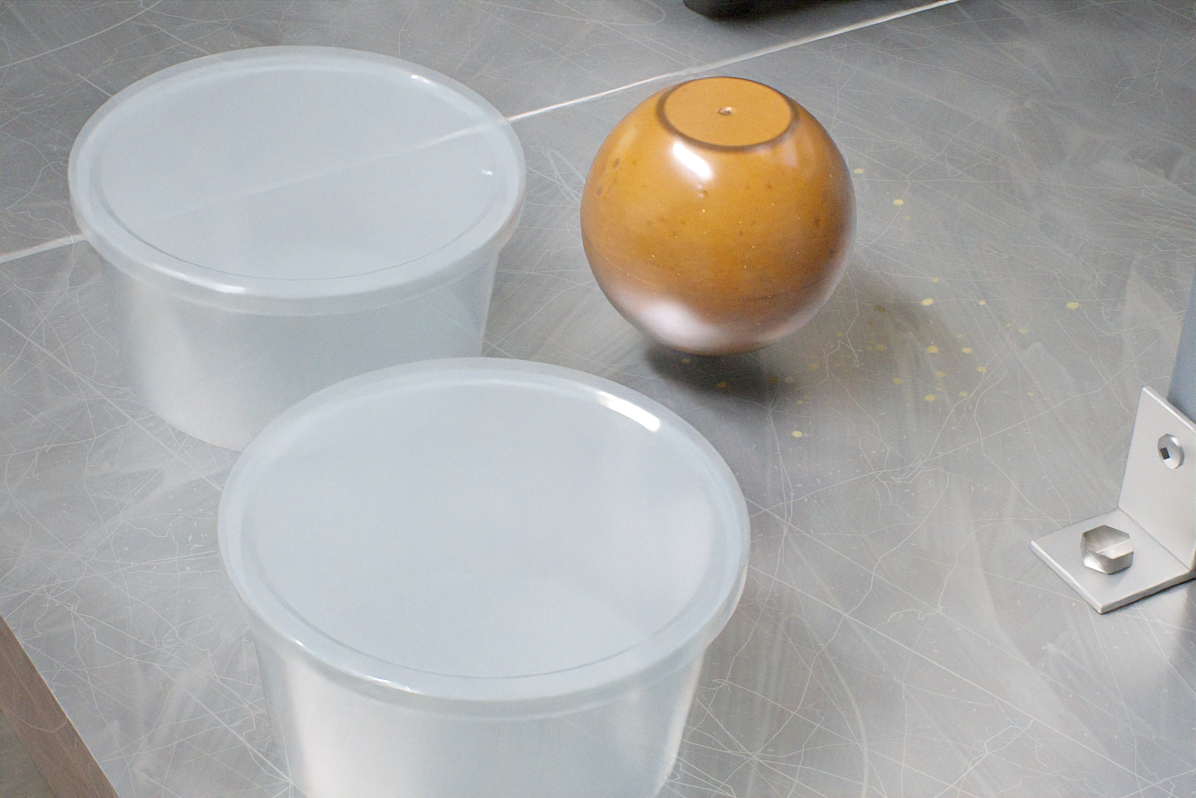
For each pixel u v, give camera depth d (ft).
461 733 2.433
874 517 2.687
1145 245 3.067
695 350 2.764
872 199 3.109
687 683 2.496
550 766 2.408
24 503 2.639
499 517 2.658
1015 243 3.057
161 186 3.057
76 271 2.928
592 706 2.468
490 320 2.899
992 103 3.277
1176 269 3.034
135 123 3.151
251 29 3.320
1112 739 2.470
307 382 2.803
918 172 3.156
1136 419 2.639
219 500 2.657
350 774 2.389
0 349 2.819
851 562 2.635
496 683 2.484
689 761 2.421
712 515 2.677
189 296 2.904
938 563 2.640
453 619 2.545
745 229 2.664
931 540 2.665
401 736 2.427
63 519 2.624
